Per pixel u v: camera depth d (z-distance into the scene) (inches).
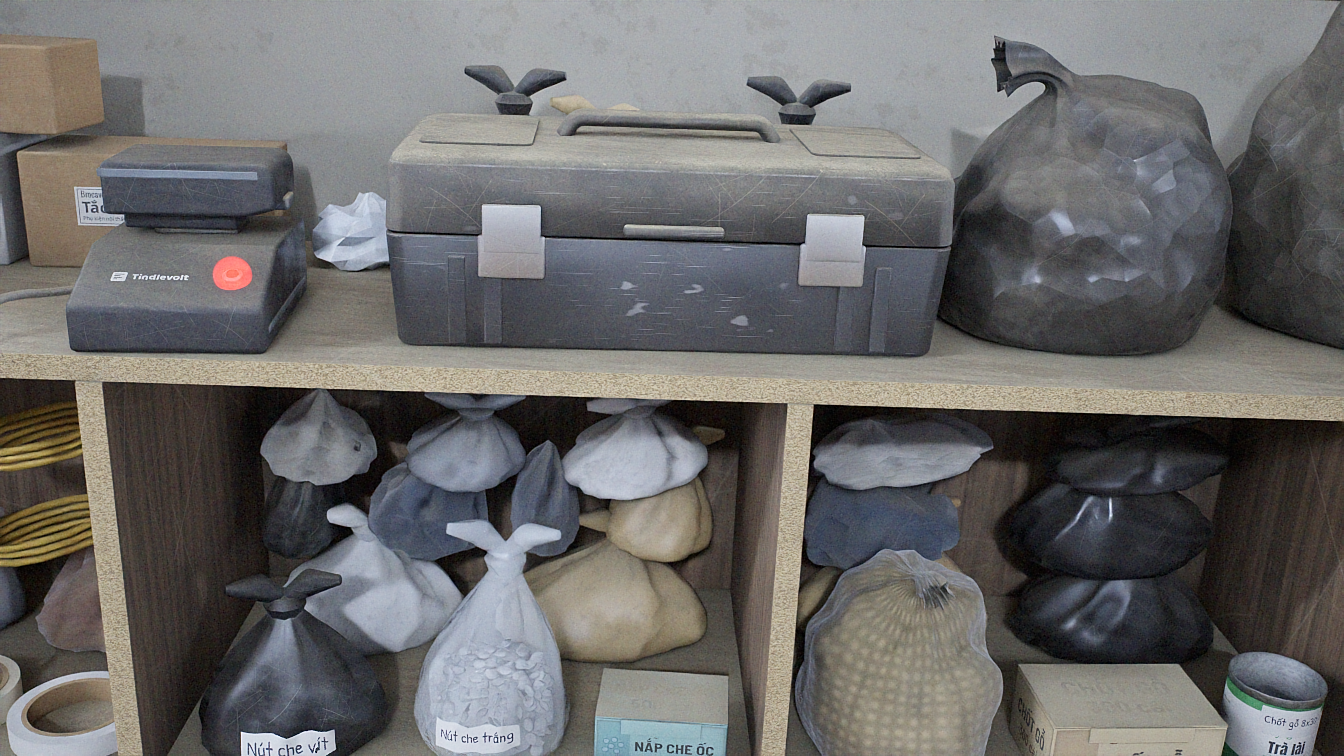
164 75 47.39
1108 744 39.80
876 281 36.01
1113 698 41.07
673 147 36.78
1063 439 45.37
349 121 48.09
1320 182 38.25
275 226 38.73
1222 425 50.26
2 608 46.26
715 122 38.02
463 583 51.64
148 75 47.38
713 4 46.99
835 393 35.14
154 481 38.58
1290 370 37.57
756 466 43.11
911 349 37.05
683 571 51.85
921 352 37.15
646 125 37.97
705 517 46.18
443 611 46.77
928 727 39.97
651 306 36.11
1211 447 45.85
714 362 36.03
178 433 40.51
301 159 48.52
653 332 36.42
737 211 35.25
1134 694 41.34
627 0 46.87
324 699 39.53
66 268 42.40
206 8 46.65
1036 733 40.98
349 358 35.04
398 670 45.49
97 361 34.39
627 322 36.26
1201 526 46.38
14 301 38.69
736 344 36.70
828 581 47.55
